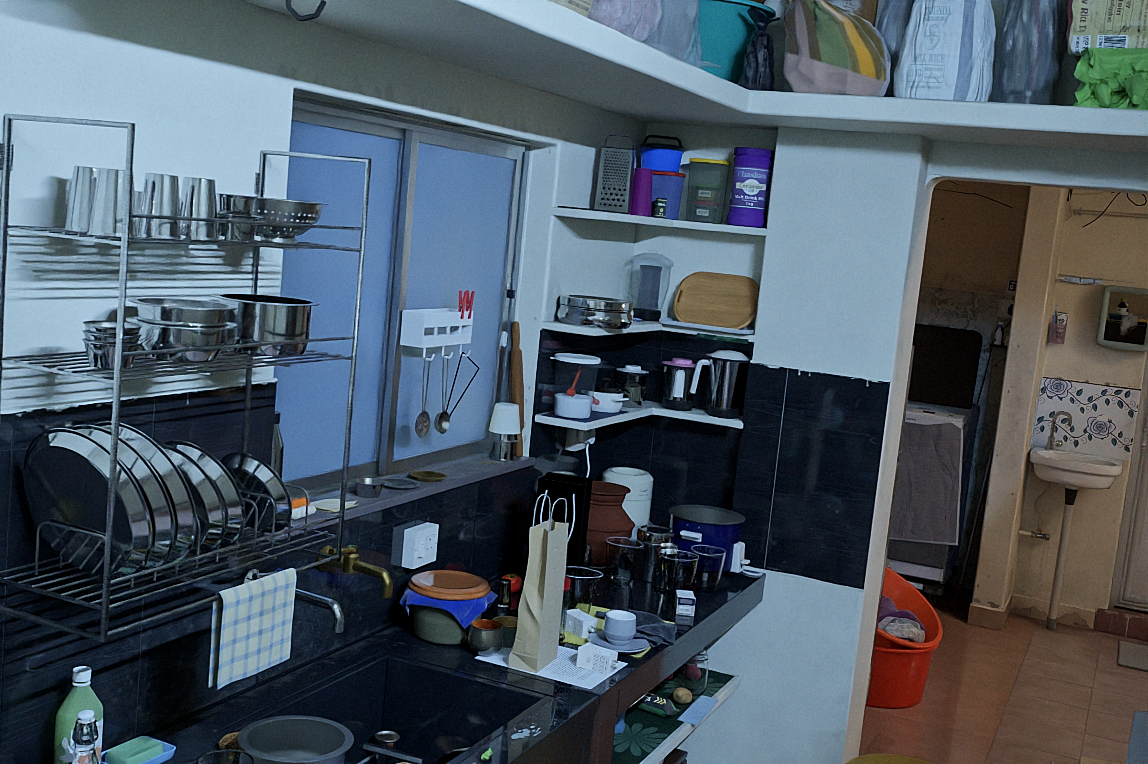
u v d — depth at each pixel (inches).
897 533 258.76
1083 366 253.20
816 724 154.37
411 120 120.35
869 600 154.49
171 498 78.49
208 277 92.67
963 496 264.54
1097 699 214.71
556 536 114.24
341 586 113.92
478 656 116.72
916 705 203.40
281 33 96.21
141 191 80.68
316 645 111.64
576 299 142.12
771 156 154.00
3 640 80.09
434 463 133.43
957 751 186.13
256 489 91.08
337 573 113.04
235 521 85.75
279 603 89.02
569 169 144.58
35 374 79.55
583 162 147.70
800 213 150.74
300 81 99.04
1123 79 125.03
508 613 130.20
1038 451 251.84
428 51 110.97
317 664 110.87
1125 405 250.39
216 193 83.21
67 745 77.25
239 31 92.00
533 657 113.79
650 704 142.01
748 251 158.99
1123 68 124.70
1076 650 241.13
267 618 87.87
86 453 74.93
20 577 80.54
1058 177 143.43
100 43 80.54
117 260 84.42
